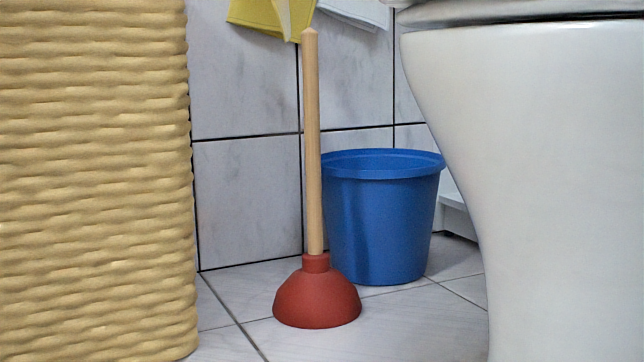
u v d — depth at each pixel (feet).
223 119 3.540
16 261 2.232
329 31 3.712
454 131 1.849
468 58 1.632
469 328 2.819
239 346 2.701
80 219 2.297
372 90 3.908
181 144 2.401
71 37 2.147
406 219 3.234
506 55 1.546
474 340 2.701
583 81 1.482
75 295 2.351
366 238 3.259
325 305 2.851
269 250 3.813
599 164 1.597
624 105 1.492
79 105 2.215
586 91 1.493
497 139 1.705
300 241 3.892
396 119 4.023
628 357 1.885
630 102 1.485
